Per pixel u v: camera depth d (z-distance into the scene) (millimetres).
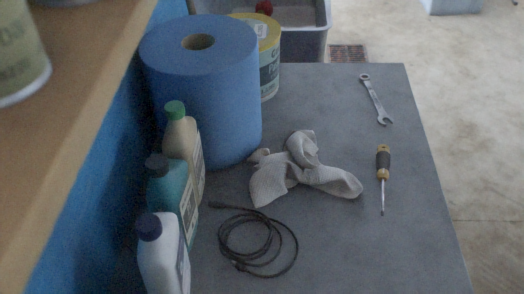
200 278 890
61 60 296
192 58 968
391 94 1285
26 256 202
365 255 913
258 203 1009
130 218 1003
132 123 1014
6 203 210
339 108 1249
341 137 1165
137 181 1051
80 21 333
